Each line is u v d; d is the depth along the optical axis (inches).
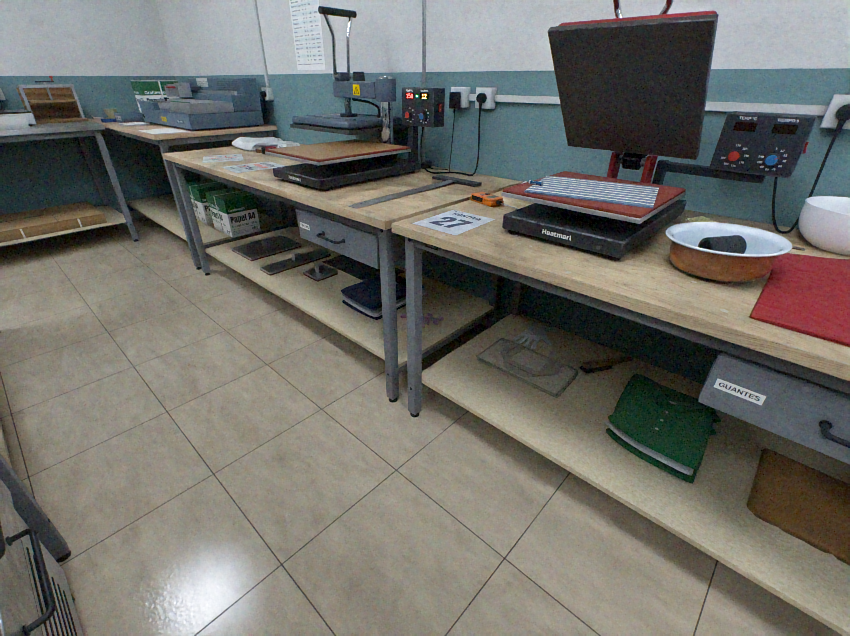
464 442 61.09
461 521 50.13
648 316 34.30
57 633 31.38
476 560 46.04
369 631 40.04
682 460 45.87
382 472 56.38
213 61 128.97
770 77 45.93
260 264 101.50
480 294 87.92
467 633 39.92
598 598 42.64
